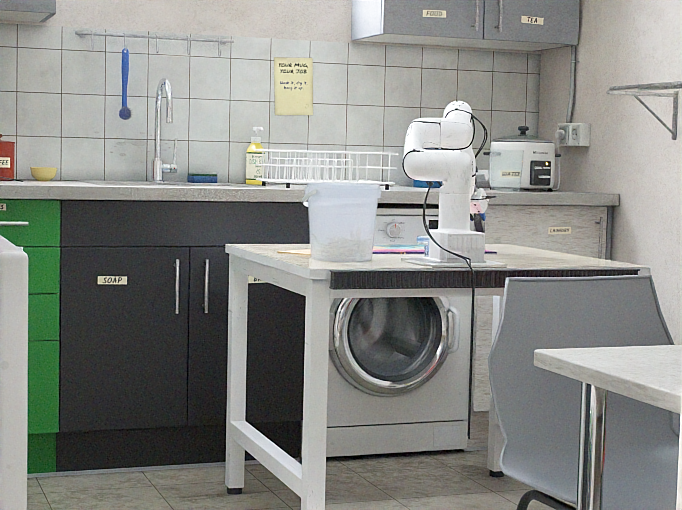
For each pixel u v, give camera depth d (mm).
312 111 4763
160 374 4054
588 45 4737
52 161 4456
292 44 4717
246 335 3835
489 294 3250
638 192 4432
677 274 4219
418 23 4540
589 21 4730
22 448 2194
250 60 4667
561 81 4923
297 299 4190
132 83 4528
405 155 3303
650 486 2297
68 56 4445
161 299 4036
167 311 4045
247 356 4148
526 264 3366
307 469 3128
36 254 3892
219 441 4207
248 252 3600
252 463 4250
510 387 2374
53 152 4454
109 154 4521
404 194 4246
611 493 2229
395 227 4293
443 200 3287
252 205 4112
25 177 4429
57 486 3907
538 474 2302
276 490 3924
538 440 2386
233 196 4047
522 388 2391
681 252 4198
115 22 4496
